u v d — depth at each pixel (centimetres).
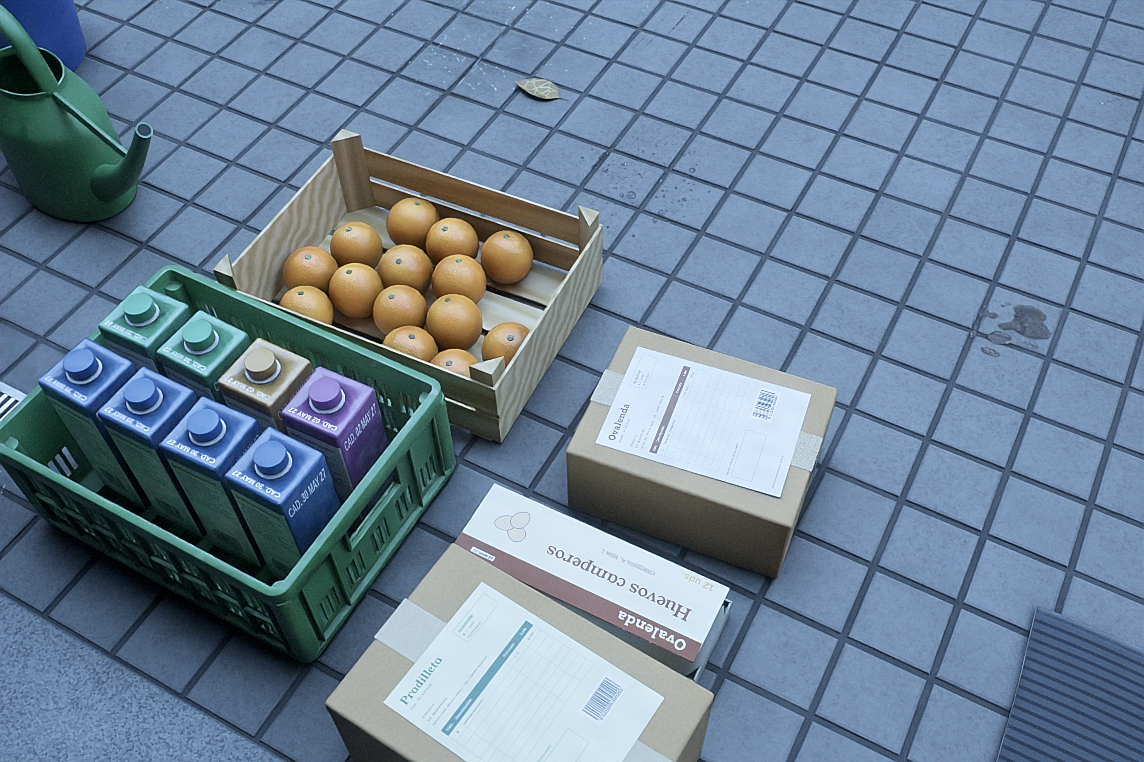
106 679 119.7
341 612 121.7
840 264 156.7
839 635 122.5
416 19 192.6
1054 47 186.4
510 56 186.0
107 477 129.8
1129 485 133.6
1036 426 139.0
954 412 140.4
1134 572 126.6
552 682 102.2
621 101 178.6
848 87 180.2
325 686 119.1
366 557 122.6
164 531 111.3
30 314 151.9
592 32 190.0
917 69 182.9
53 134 150.8
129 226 162.1
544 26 191.1
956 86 180.6
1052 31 188.9
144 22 192.8
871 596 125.0
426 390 123.7
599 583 118.4
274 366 116.5
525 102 178.7
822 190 165.4
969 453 136.7
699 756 113.3
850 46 186.8
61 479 115.2
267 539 117.1
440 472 132.4
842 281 154.4
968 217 161.7
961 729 115.6
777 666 120.1
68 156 153.0
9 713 117.5
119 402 115.3
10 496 134.4
